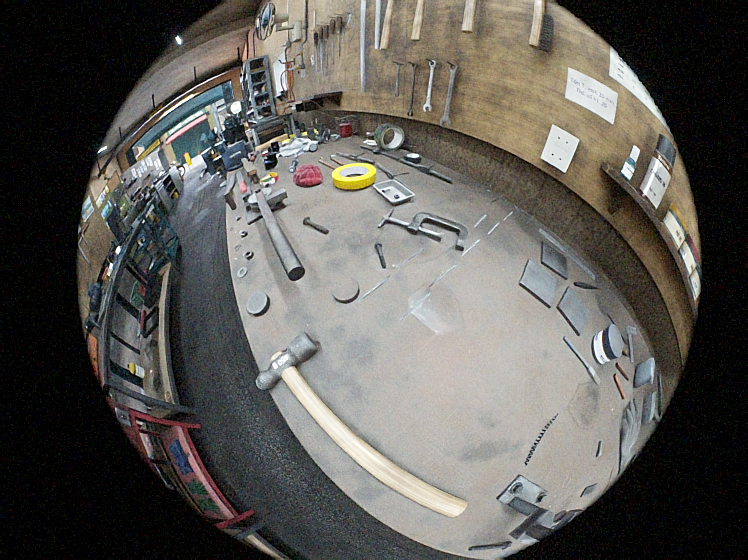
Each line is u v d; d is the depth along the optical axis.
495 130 0.370
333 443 0.152
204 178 3.143
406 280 0.297
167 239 1.666
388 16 0.224
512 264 0.322
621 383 0.124
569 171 0.272
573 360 0.195
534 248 0.353
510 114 0.308
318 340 0.234
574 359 0.195
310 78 0.832
